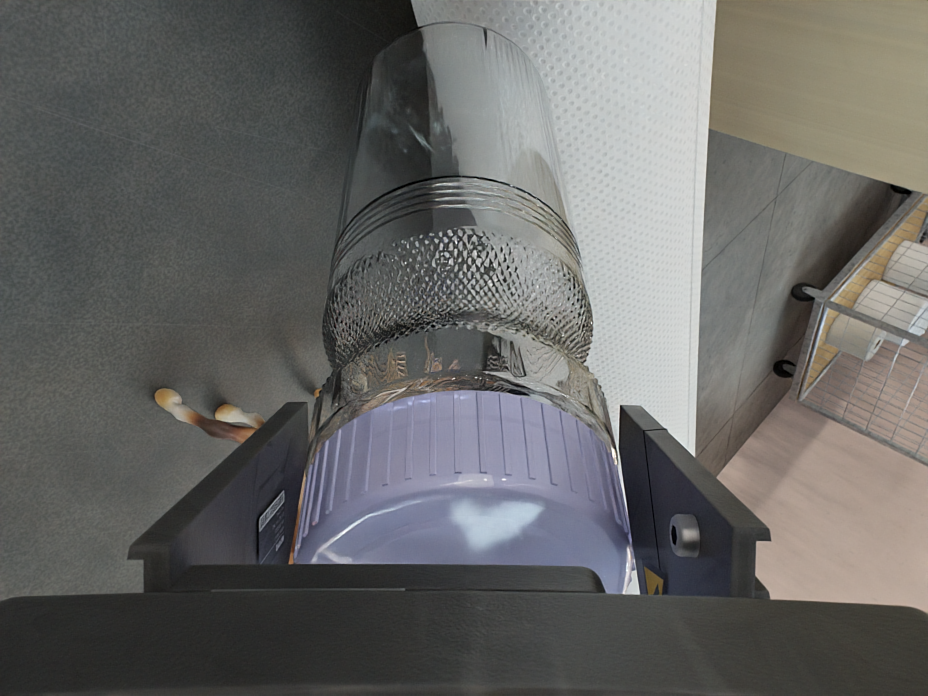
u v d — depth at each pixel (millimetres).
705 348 3034
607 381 521
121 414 431
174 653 75
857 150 801
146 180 380
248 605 84
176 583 97
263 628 79
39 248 359
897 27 710
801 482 4008
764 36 794
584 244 420
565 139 366
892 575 3661
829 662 75
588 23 322
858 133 790
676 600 86
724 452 3977
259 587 96
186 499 110
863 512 3868
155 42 356
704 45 368
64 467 421
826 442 4139
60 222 361
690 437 645
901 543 3751
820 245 3507
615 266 434
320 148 446
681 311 497
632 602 85
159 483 473
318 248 479
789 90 810
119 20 341
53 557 444
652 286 458
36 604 85
